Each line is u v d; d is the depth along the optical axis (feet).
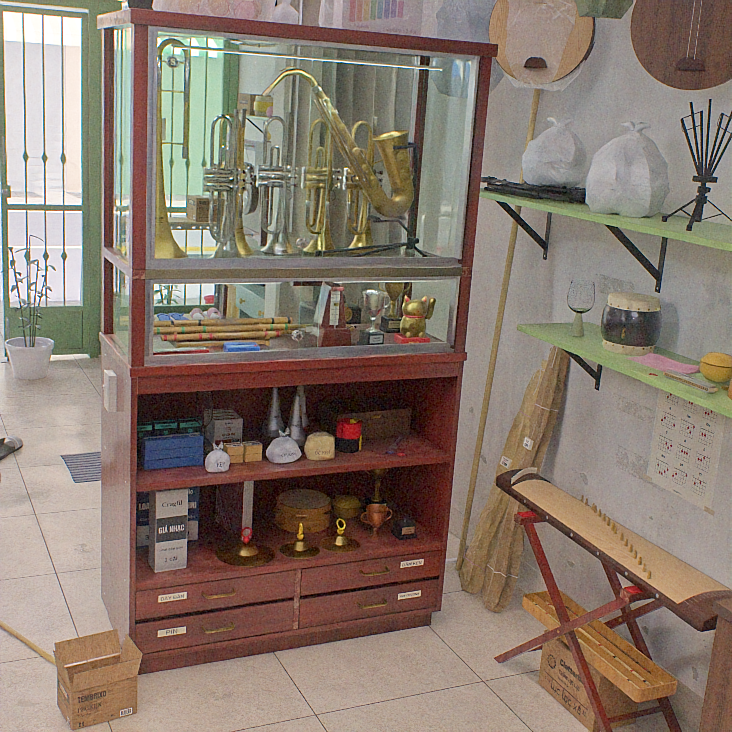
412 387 12.564
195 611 11.004
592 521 10.669
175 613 10.832
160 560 10.826
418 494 12.553
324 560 11.435
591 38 11.144
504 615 12.784
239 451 11.059
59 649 10.249
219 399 12.010
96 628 11.832
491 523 13.015
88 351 23.372
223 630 10.984
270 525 12.213
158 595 10.697
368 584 11.760
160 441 10.684
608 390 11.681
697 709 10.591
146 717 10.233
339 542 11.726
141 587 10.597
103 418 11.395
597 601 12.051
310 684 11.000
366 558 11.661
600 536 10.351
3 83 21.215
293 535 11.980
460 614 12.734
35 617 11.982
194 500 11.487
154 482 10.377
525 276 13.094
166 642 10.876
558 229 12.405
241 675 11.081
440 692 11.016
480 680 11.299
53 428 18.481
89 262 22.818
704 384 9.162
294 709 10.534
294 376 10.703
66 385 21.125
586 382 12.045
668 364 10.059
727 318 9.969
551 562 12.868
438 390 11.967
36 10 21.121
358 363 10.946
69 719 9.967
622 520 10.655
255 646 11.465
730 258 9.897
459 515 14.910
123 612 10.874
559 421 12.572
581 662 10.408
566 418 12.438
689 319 10.444
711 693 8.141
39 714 10.164
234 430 11.600
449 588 13.399
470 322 14.390
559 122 11.357
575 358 11.619
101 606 12.335
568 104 12.109
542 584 13.055
